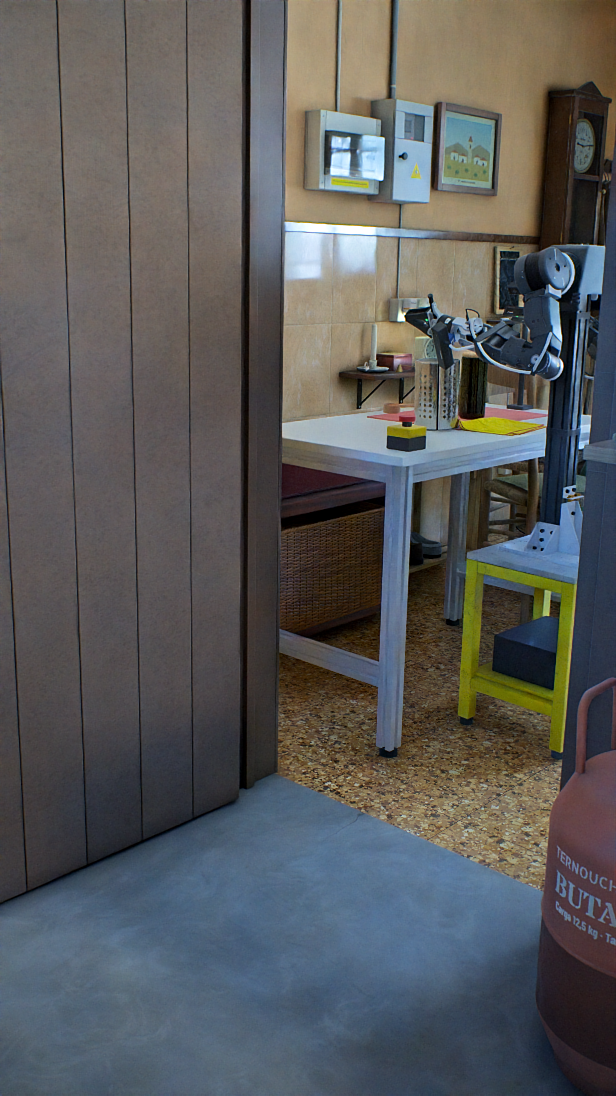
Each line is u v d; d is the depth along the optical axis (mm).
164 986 1831
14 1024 1732
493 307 4690
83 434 1975
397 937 1977
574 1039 1567
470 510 4292
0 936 1957
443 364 2667
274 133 2228
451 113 4199
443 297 4411
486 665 2919
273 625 2505
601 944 1506
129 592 2120
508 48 4429
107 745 2153
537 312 2501
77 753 2103
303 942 1957
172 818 2320
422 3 3988
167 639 2214
